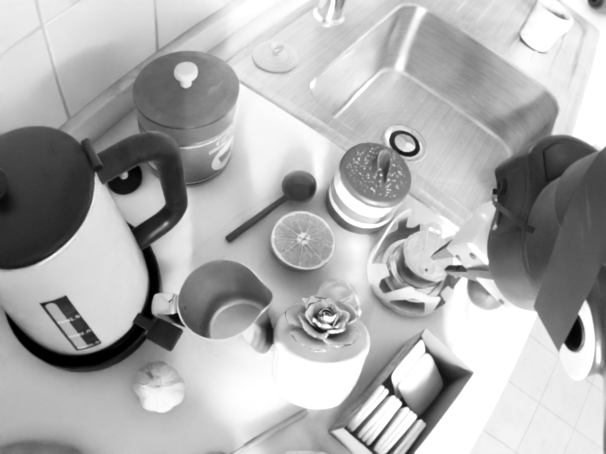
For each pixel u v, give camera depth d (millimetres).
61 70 461
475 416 503
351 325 451
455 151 886
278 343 425
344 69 763
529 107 832
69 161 314
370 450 434
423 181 630
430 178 846
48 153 313
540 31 799
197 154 514
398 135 874
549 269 202
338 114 875
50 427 426
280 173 601
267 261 547
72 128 525
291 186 591
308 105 655
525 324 564
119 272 387
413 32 873
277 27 718
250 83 655
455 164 872
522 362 1520
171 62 497
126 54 543
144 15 521
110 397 453
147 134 353
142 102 469
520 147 877
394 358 495
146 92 474
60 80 470
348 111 883
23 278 295
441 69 899
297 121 642
